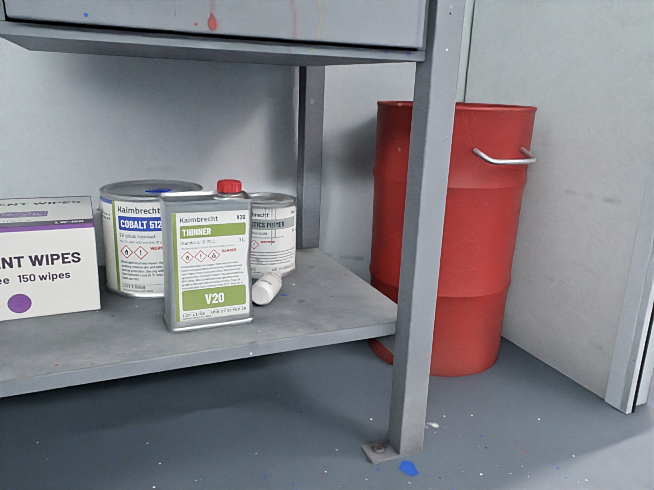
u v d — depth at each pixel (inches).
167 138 42.26
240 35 22.99
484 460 32.68
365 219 50.86
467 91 51.06
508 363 44.33
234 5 22.53
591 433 35.74
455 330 40.83
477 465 32.22
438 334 40.95
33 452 32.04
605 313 39.04
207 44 23.11
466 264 39.35
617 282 37.96
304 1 23.56
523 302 46.38
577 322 41.35
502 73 46.69
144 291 33.80
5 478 29.98
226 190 29.22
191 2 21.89
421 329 30.66
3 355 26.56
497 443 34.29
